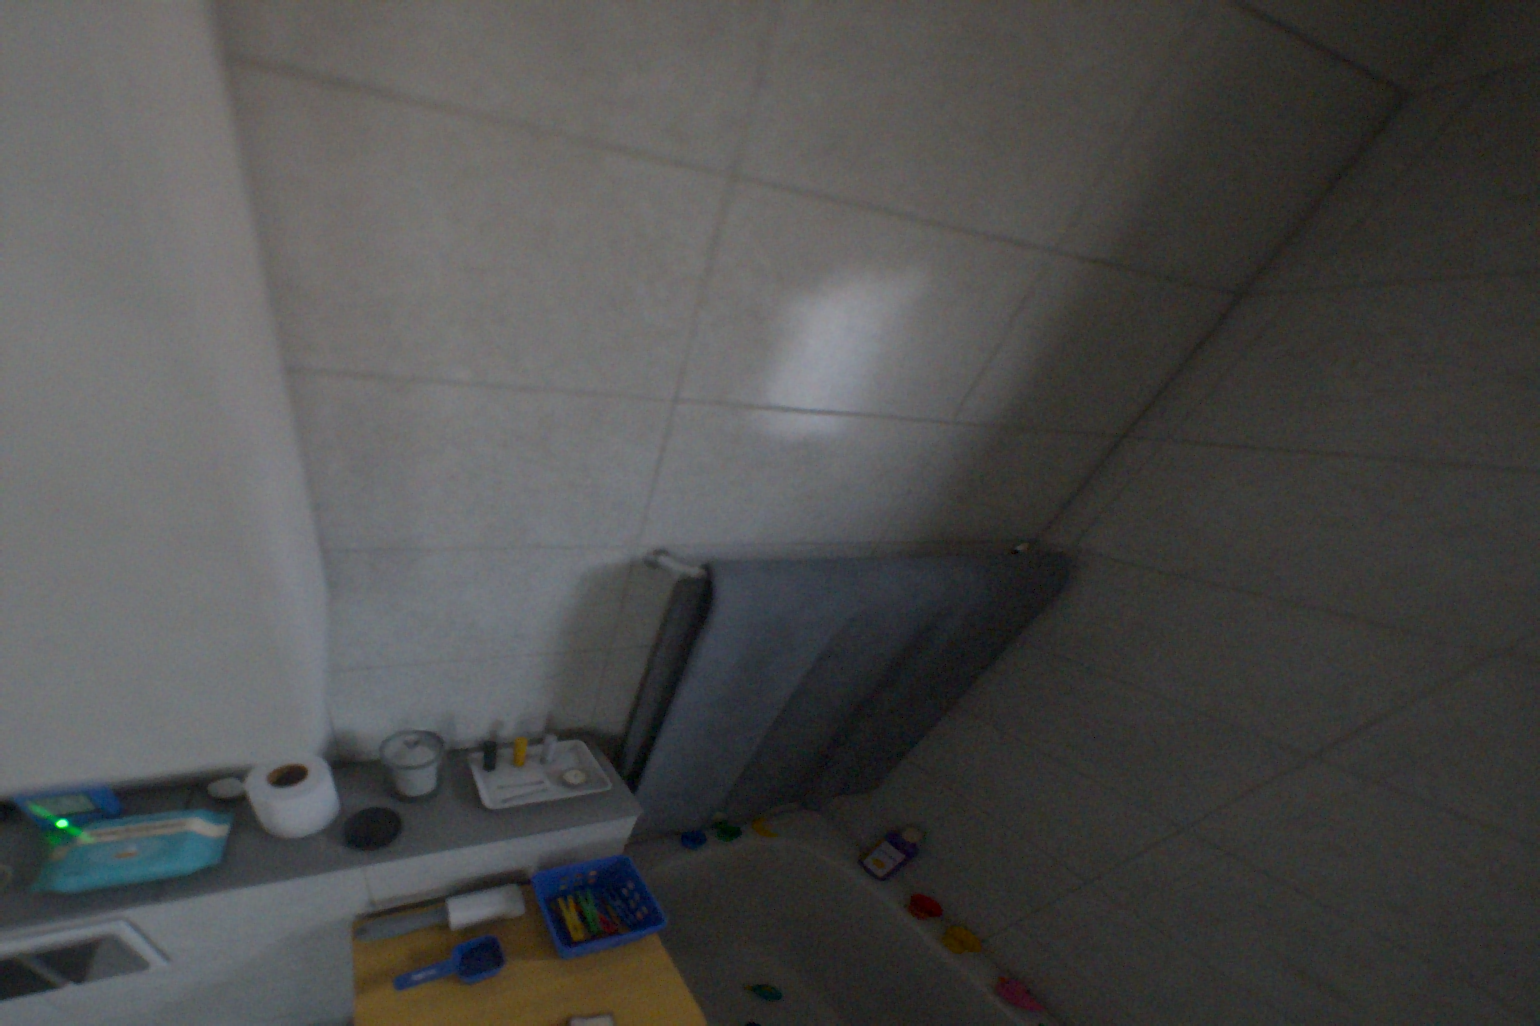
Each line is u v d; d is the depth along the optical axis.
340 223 0.379
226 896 0.603
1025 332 0.596
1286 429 0.626
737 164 0.420
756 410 0.570
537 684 0.774
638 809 0.733
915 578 0.701
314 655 0.361
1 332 0.162
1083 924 0.882
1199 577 0.708
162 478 0.201
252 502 0.227
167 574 0.226
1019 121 0.453
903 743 1.032
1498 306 0.504
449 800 0.722
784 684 0.750
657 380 0.518
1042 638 0.883
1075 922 0.893
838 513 0.707
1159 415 0.722
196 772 0.706
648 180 0.410
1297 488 0.625
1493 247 0.502
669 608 0.741
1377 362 0.566
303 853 0.625
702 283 0.471
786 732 0.885
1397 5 0.472
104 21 0.130
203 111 0.233
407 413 0.476
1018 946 0.982
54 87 0.134
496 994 0.637
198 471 0.202
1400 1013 0.607
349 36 0.323
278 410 0.354
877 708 0.896
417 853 0.641
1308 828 0.650
